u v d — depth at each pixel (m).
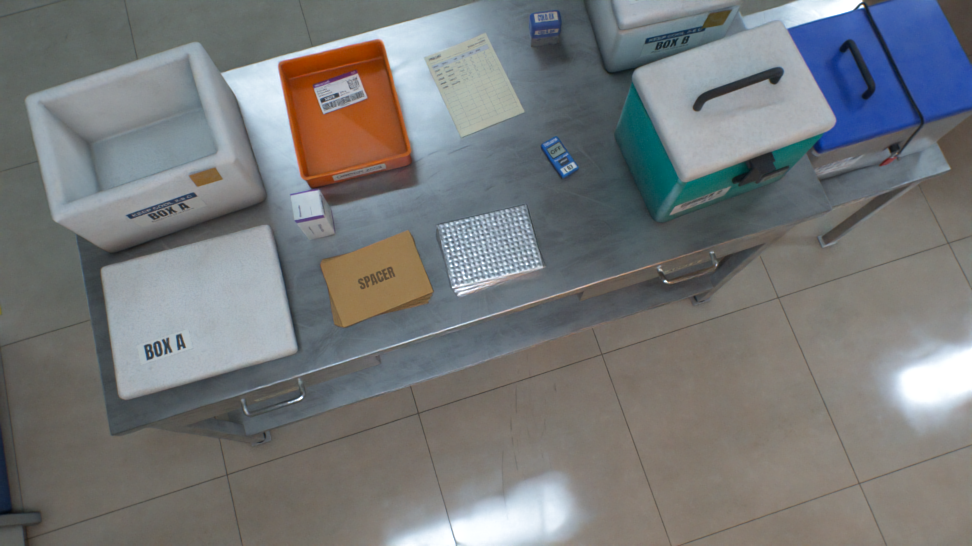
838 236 2.349
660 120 1.317
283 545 2.198
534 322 2.170
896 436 2.275
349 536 2.204
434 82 1.621
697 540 2.197
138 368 1.407
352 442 2.276
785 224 1.533
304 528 2.210
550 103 1.607
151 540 2.203
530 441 2.275
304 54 1.641
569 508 2.223
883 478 2.242
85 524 2.216
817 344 2.352
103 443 2.279
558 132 1.588
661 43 1.551
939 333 2.360
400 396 2.313
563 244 1.521
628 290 2.195
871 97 1.623
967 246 2.437
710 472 2.249
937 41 1.659
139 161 1.539
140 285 1.451
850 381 2.320
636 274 1.578
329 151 1.575
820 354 2.343
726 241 1.522
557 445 2.272
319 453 2.268
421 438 2.279
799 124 1.310
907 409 2.297
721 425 2.286
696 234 1.526
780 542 2.195
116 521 2.218
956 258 2.426
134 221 1.424
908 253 2.431
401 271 1.486
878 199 2.088
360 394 2.117
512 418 2.294
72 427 2.292
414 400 2.311
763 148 1.304
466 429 2.286
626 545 2.194
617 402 2.306
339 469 2.255
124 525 2.215
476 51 1.640
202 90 1.389
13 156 2.536
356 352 1.463
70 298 2.402
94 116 1.475
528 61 1.634
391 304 1.468
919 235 2.448
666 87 1.331
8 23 2.675
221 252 1.468
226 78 1.626
